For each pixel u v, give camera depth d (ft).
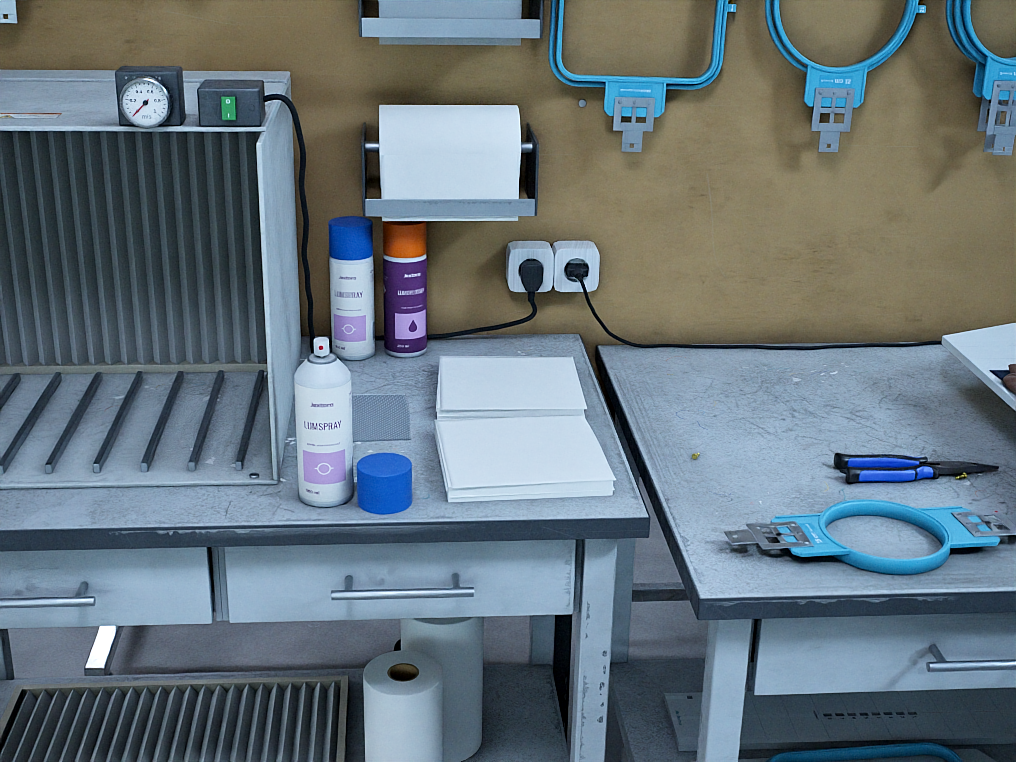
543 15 6.418
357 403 6.109
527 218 6.790
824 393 6.503
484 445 5.543
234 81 5.056
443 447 5.519
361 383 6.341
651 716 7.092
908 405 6.381
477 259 6.851
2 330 6.298
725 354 6.979
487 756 6.756
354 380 6.375
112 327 6.301
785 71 6.608
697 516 5.282
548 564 5.293
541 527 5.109
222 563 5.247
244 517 5.067
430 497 5.250
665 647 9.470
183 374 6.297
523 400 6.029
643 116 6.490
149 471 5.375
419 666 6.056
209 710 7.053
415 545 5.216
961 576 4.881
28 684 7.258
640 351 6.998
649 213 6.829
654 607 9.965
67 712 6.948
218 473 5.369
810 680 5.000
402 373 6.470
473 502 5.216
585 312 7.004
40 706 6.994
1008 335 6.387
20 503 5.140
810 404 6.370
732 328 7.101
